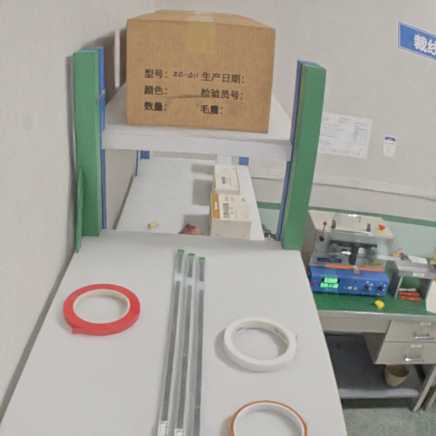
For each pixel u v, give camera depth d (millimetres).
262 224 2534
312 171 752
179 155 2425
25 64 535
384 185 2334
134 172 1715
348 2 1846
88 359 600
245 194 1486
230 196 1297
